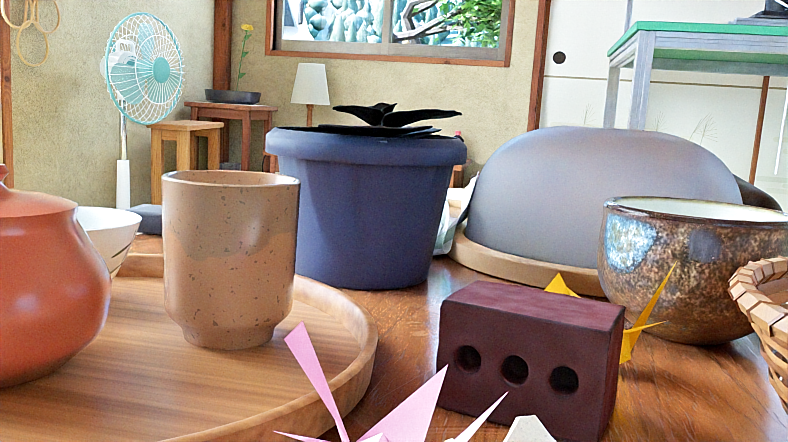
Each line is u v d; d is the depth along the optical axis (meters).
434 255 0.663
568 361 0.293
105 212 0.461
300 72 2.946
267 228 0.346
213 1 3.103
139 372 0.323
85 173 2.335
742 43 1.860
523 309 0.309
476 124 3.011
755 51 1.849
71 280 0.296
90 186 2.368
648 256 0.416
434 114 0.543
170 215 0.346
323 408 0.278
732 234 0.395
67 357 0.306
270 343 0.373
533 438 0.264
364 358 0.316
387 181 0.497
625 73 2.911
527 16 2.901
